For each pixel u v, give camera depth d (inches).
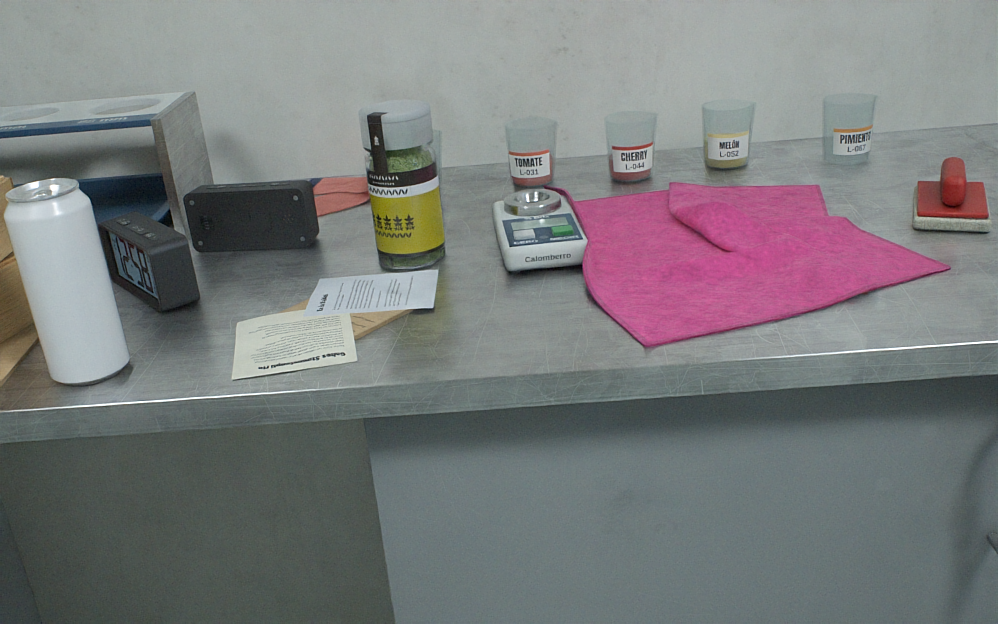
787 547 36.89
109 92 53.51
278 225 44.59
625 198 47.10
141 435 61.91
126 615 67.49
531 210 42.57
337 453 62.27
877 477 35.65
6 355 36.83
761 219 43.05
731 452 35.31
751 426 34.89
